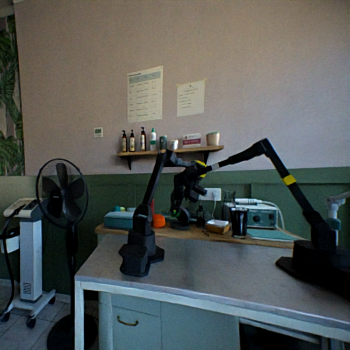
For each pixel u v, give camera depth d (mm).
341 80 1228
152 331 1148
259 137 1346
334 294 580
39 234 1771
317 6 1250
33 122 1944
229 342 1023
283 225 1329
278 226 1337
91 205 1777
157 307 1132
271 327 993
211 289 570
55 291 1900
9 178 2172
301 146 1285
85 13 1711
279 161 709
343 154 1235
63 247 1897
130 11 1587
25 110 1967
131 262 645
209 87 1426
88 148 1761
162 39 1516
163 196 1560
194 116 1463
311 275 653
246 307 526
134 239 770
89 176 1760
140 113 1588
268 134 1331
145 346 1166
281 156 1316
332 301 550
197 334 1069
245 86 1360
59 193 1260
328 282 619
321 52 1248
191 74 1460
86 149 1768
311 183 1279
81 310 656
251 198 1366
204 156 1428
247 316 528
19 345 1462
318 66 1253
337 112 1236
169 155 860
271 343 1152
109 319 1096
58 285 1933
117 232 1171
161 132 1544
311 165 1276
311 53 1260
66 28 1776
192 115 1467
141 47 1569
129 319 1191
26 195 2015
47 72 1863
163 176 1543
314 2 1253
